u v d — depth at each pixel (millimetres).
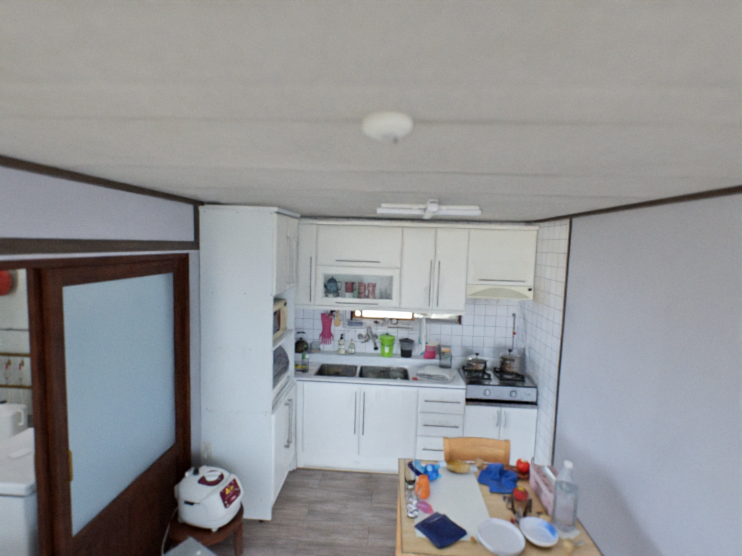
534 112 685
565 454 2654
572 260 2652
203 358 2625
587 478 2357
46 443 1617
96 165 1323
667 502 1690
